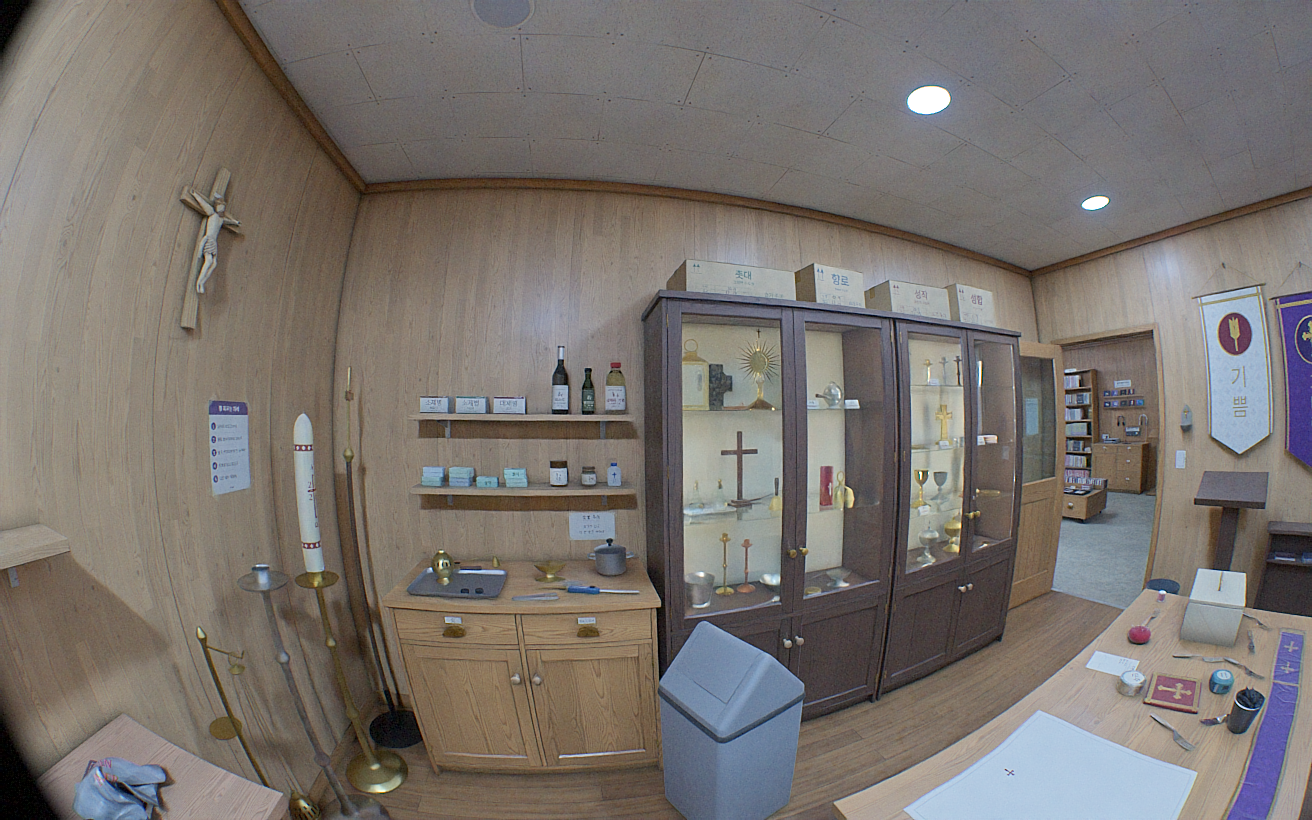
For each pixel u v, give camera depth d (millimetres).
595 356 1954
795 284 2026
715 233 2155
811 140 1628
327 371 1536
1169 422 1743
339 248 1543
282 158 964
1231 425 1246
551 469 1751
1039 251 2484
